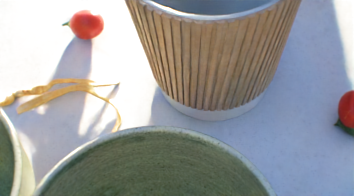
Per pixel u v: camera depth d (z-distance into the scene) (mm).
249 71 351
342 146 388
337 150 386
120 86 421
